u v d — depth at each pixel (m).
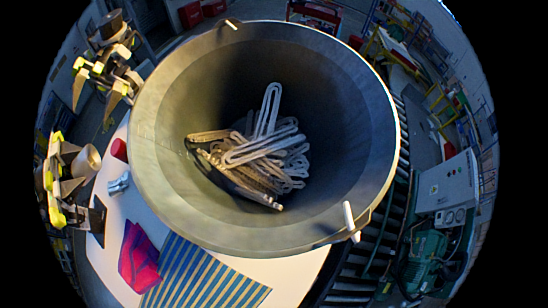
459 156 0.324
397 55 0.960
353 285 0.688
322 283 0.765
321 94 0.268
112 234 0.266
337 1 3.777
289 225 0.126
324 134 0.298
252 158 0.270
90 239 0.230
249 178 0.296
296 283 0.262
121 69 0.251
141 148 0.129
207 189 0.222
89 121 1.529
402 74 1.915
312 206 0.167
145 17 2.122
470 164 0.213
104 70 0.120
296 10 0.942
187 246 0.286
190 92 0.233
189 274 0.259
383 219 0.807
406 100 1.273
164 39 2.244
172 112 0.204
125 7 0.455
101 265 0.200
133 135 0.124
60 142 0.059
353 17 3.001
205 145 0.310
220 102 0.311
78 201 0.978
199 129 0.285
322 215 0.125
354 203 0.114
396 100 1.252
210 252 0.286
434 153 1.034
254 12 2.513
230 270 0.271
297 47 0.225
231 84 0.295
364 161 0.154
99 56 0.100
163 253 0.272
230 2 2.860
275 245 0.096
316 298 0.723
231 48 0.228
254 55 0.253
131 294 0.191
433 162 0.995
